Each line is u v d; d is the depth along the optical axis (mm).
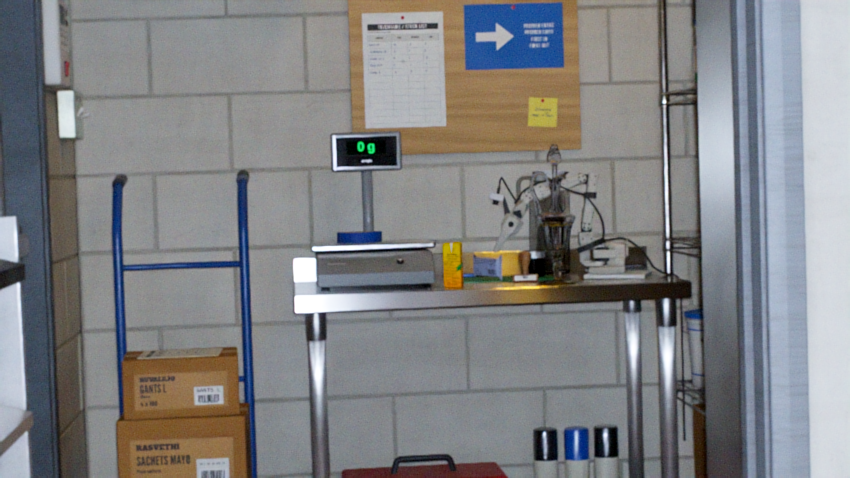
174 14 4197
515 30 4254
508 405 4307
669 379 3859
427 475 4001
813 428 2164
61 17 3746
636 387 4256
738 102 2186
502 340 4299
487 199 4281
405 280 3845
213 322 4237
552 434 4197
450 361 4289
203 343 4237
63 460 3813
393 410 4286
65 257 3989
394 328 4274
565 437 4208
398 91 4236
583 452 4193
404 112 4240
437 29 4238
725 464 2583
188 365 3820
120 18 4189
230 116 4221
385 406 4280
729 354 2536
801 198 2135
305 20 4227
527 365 4306
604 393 4326
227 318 4240
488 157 4277
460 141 4255
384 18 4226
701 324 4147
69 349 3982
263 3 4214
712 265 2621
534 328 4305
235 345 4244
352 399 4273
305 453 4268
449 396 4294
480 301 3781
